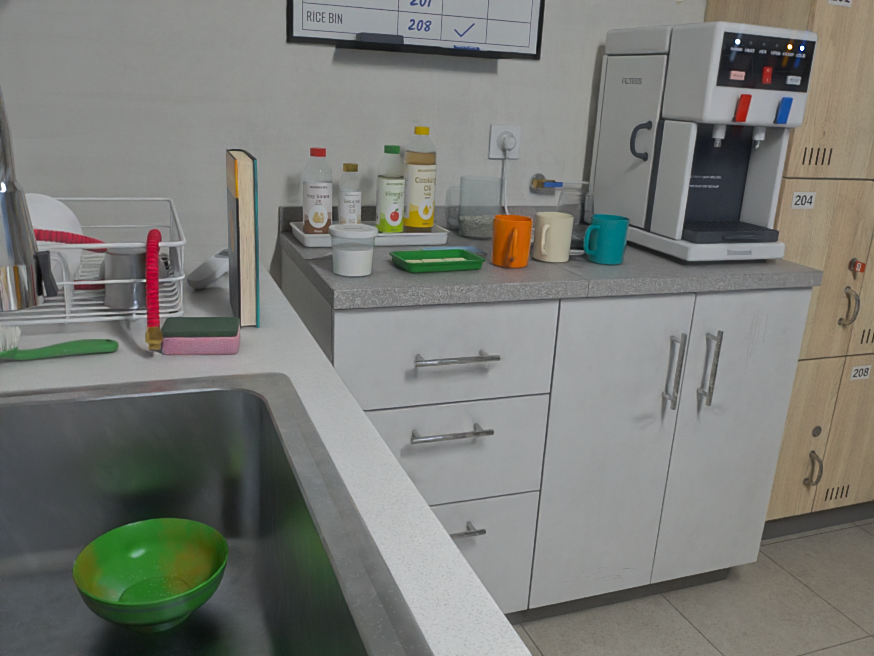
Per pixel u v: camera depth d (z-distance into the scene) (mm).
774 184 1754
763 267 1718
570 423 1615
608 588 1798
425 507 658
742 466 1834
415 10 1770
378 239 1700
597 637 1807
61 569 853
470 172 1946
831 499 2228
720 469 1811
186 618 792
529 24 1874
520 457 1596
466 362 1433
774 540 2252
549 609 1861
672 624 1865
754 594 1996
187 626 780
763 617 1907
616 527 1749
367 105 1807
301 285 1620
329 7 1703
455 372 1481
